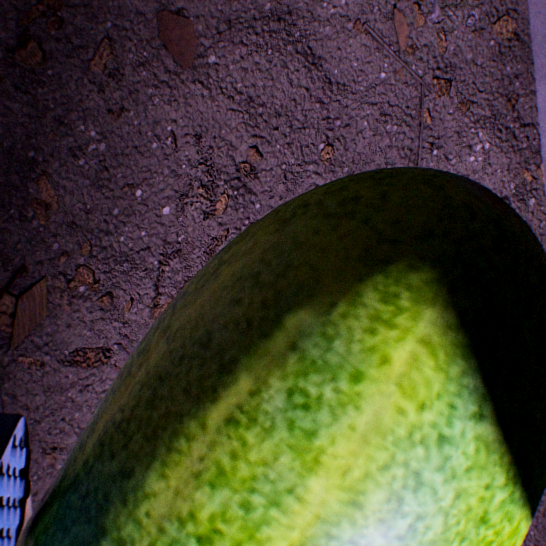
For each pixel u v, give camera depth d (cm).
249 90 140.8
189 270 138.7
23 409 130.8
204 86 138.3
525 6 158.0
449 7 152.7
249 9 140.3
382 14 148.3
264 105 141.8
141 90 134.9
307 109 144.4
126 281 135.4
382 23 148.4
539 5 159.0
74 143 131.8
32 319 130.4
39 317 130.6
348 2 146.1
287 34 142.7
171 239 137.5
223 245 140.4
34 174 130.0
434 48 152.0
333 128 146.1
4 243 128.9
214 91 138.9
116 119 133.8
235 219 140.9
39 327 131.2
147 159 135.7
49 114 130.4
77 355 133.3
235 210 140.9
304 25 143.6
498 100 156.8
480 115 155.7
